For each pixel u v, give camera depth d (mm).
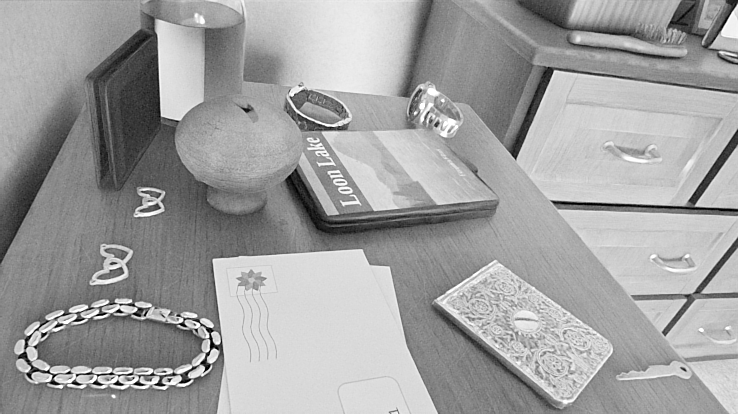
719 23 899
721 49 930
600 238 969
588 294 376
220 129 326
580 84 738
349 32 1123
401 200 402
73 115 544
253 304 301
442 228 410
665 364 332
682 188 923
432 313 328
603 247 981
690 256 1051
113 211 349
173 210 362
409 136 500
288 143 344
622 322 358
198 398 249
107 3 683
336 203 381
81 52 566
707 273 1112
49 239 316
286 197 403
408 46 1171
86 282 294
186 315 281
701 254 1077
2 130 367
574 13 799
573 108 771
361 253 359
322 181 402
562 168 840
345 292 324
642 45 754
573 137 797
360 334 298
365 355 286
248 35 1081
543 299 346
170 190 381
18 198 401
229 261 327
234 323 287
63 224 329
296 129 361
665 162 875
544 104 746
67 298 282
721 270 1117
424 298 338
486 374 296
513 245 410
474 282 347
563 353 308
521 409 281
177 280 309
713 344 1332
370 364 282
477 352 309
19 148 400
